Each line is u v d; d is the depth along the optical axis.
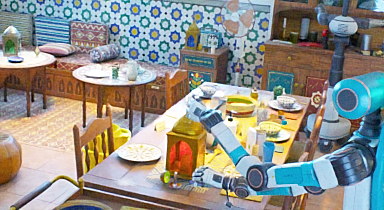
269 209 3.792
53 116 5.355
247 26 5.188
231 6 5.280
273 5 5.628
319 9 4.970
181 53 5.589
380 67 5.006
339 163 1.585
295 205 2.665
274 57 5.307
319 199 3.998
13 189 3.812
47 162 4.300
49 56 5.511
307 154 2.544
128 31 6.242
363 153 1.631
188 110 2.196
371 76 1.728
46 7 6.514
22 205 1.867
